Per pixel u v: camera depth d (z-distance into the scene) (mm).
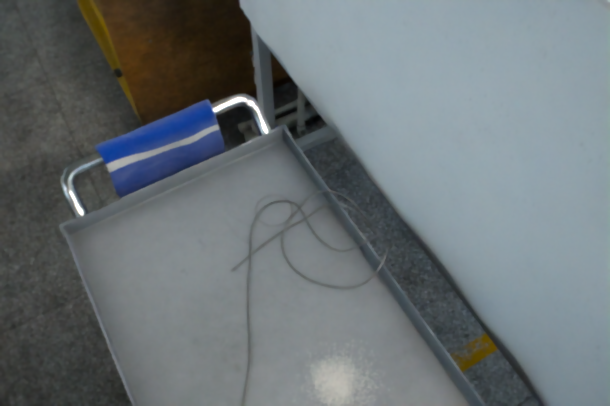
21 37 2465
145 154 994
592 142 549
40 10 2565
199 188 1034
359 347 873
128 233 982
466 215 833
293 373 851
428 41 719
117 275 938
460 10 640
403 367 856
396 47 792
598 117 529
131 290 924
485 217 785
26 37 2464
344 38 945
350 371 852
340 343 876
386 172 1000
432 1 676
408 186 948
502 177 708
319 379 846
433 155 838
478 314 921
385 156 975
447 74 717
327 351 869
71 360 1683
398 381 844
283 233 975
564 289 697
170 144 1008
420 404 826
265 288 926
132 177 1016
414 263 1862
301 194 1027
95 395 1627
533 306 775
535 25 552
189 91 1961
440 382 843
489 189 747
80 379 1652
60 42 2445
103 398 1623
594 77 512
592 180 572
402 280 1829
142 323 893
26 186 2028
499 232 765
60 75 2334
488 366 1676
